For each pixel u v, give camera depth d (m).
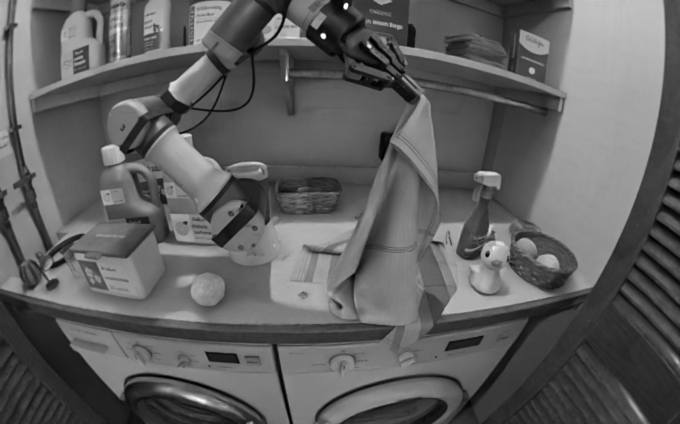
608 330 0.334
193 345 0.469
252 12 0.278
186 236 0.622
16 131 0.376
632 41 0.312
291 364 0.519
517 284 0.563
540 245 0.664
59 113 0.573
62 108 0.582
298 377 0.554
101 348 0.451
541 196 0.778
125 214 0.554
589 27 0.435
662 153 0.221
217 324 0.432
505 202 0.980
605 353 0.330
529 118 0.797
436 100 0.976
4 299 0.346
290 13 0.287
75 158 0.702
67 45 0.415
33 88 0.418
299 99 0.932
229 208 0.397
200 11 0.462
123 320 0.398
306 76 0.609
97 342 0.457
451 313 0.487
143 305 0.440
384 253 0.427
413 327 0.459
